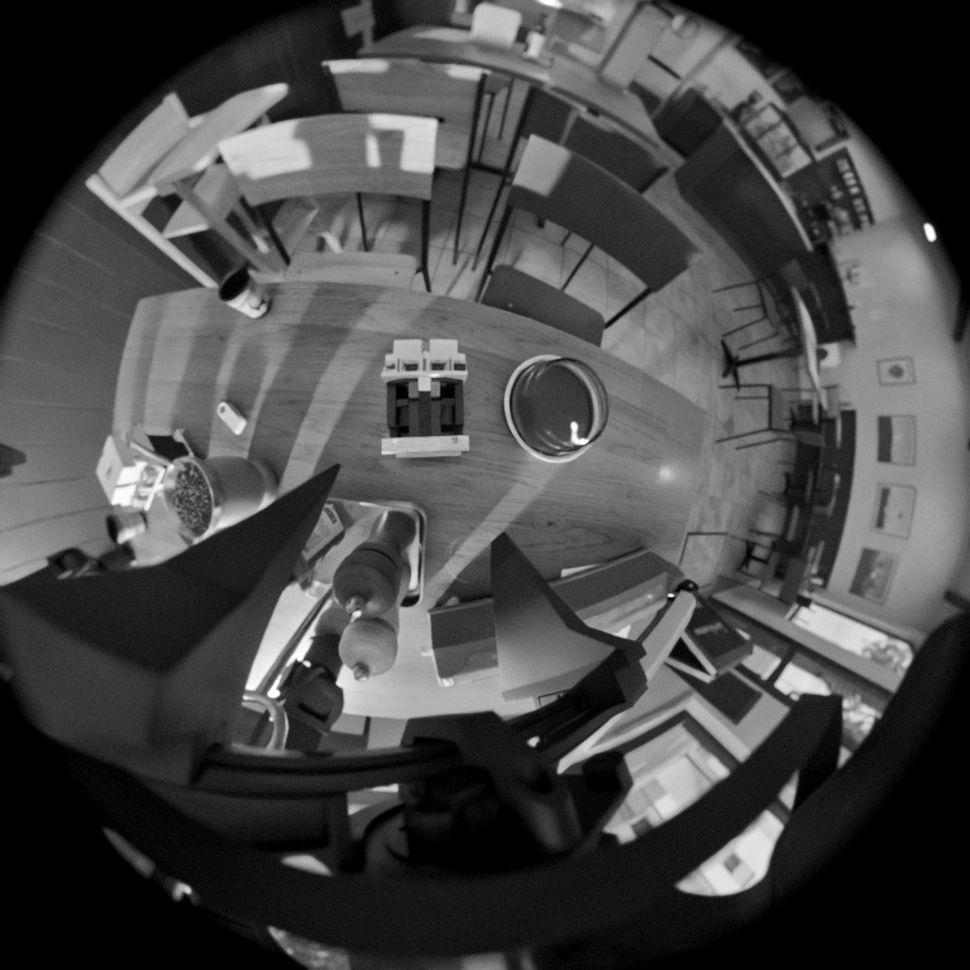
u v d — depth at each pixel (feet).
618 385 1.044
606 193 0.826
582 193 0.879
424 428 0.635
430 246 2.757
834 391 3.598
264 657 0.833
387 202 2.406
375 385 0.822
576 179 0.791
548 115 0.658
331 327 0.740
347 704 0.973
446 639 0.783
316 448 0.803
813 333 2.298
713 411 4.560
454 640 0.776
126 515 0.465
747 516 5.784
